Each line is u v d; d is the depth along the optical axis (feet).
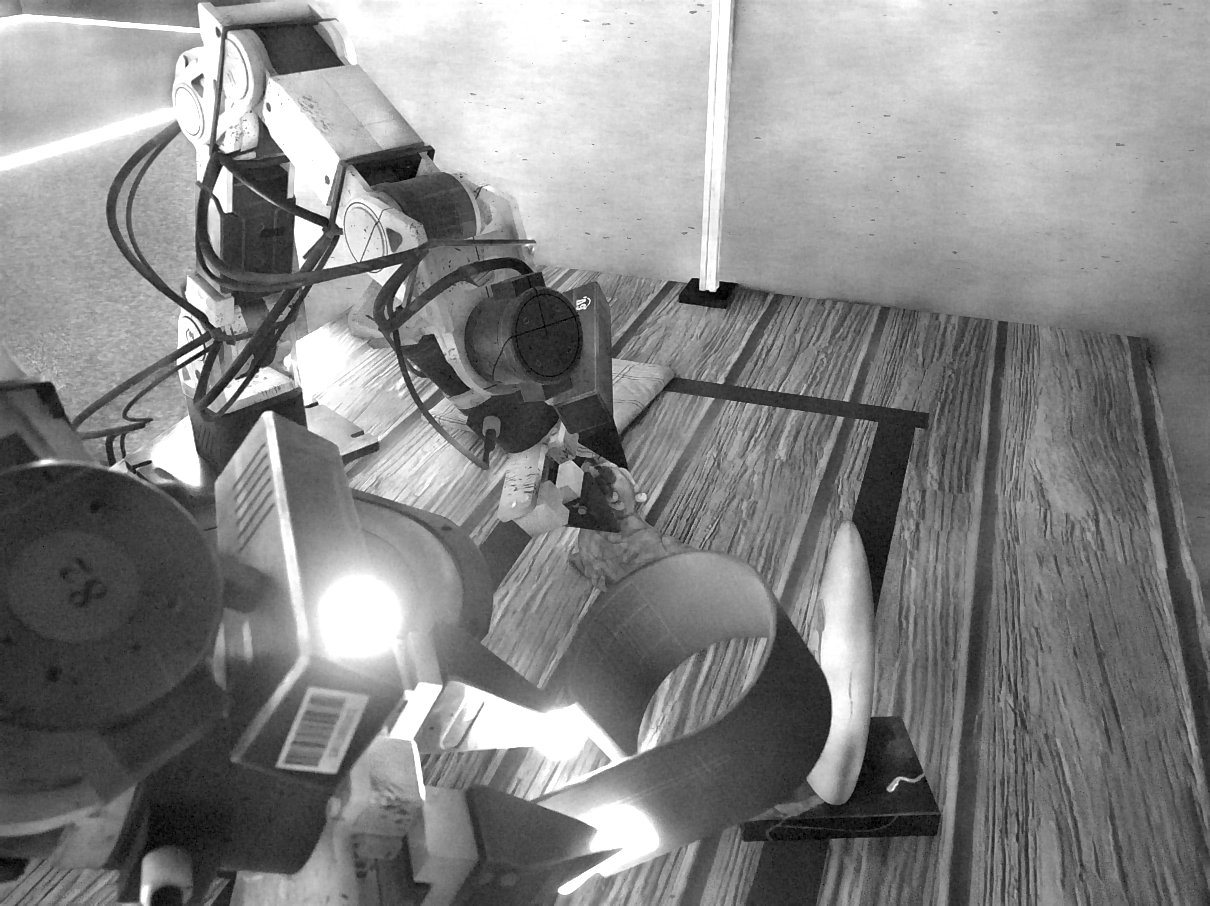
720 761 1.076
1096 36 3.690
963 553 2.771
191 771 0.895
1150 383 3.639
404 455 3.204
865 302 4.385
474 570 1.992
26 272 11.576
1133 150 3.806
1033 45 3.765
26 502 0.711
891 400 3.526
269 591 0.832
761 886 1.889
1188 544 2.811
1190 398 4.119
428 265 2.055
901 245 4.231
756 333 4.004
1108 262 4.000
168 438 3.291
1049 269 4.082
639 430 3.343
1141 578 2.681
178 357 2.794
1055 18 3.707
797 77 4.081
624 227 4.601
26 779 0.736
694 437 3.305
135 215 13.333
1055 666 2.395
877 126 4.062
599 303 2.381
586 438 2.594
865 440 3.291
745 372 3.710
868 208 4.210
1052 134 3.871
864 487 3.050
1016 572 2.700
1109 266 4.005
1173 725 2.239
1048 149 3.897
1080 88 3.776
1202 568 4.406
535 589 2.632
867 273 4.328
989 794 2.074
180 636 0.720
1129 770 2.131
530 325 2.051
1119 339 3.957
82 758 0.706
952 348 3.887
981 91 3.886
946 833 1.993
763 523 2.889
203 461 3.109
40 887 1.892
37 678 0.661
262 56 2.239
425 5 4.463
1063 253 4.039
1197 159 3.752
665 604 1.272
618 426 3.286
